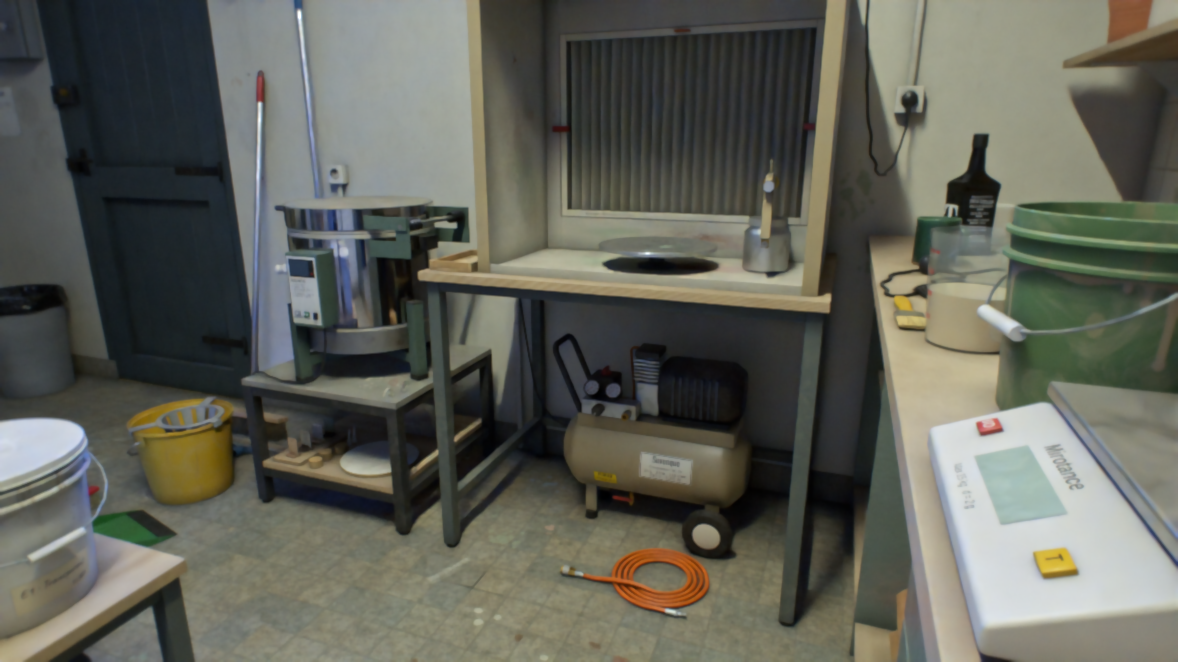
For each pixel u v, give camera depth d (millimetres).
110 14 2774
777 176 1799
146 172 2889
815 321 1410
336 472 2063
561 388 2435
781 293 1448
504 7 1678
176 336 3129
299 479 2094
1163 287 523
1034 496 415
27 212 3234
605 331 2315
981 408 671
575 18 1862
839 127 1897
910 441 597
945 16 1744
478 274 1672
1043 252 585
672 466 1892
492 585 1772
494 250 1752
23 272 3362
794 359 2110
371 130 2440
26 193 3201
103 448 2569
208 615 1661
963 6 1725
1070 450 448
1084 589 329
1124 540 350
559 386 2436
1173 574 318
